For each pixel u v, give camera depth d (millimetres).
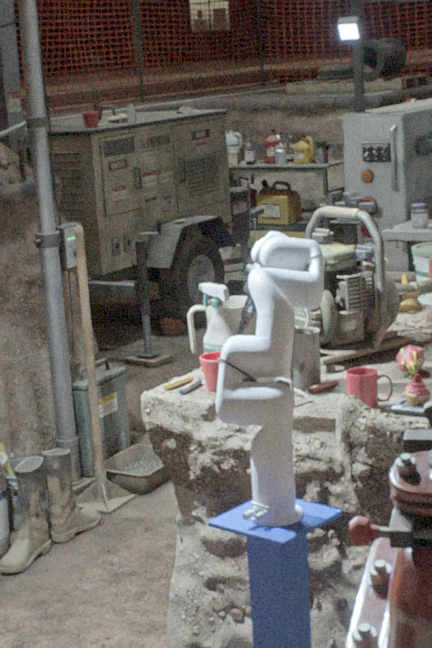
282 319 2775
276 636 2826
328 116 11536
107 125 7951
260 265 3230
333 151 11501
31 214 5562
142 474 5330
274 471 2744
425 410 1420
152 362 7471
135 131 8044
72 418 5404
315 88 12303
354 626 1425
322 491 3129
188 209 8629
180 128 8478
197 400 3361
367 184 7032
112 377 5595
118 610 4277
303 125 11685
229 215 9106
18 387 5425
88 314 5112
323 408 3216
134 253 8125
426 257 4489
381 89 12023
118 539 4898
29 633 4141
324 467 3117
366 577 1510
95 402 5194
